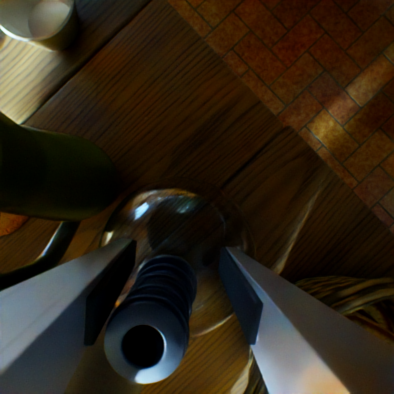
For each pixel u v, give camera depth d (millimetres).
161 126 167
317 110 926
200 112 167
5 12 148
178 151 167
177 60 166
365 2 923
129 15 167
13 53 166
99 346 111
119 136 167
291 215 168
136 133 167
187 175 167
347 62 925
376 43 925
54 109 166
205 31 921
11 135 67
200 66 167
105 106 167
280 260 168
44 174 82
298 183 168
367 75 926
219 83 167
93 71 166
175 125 167
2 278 85
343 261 168
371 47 925
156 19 166
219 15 921
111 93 166
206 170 167
